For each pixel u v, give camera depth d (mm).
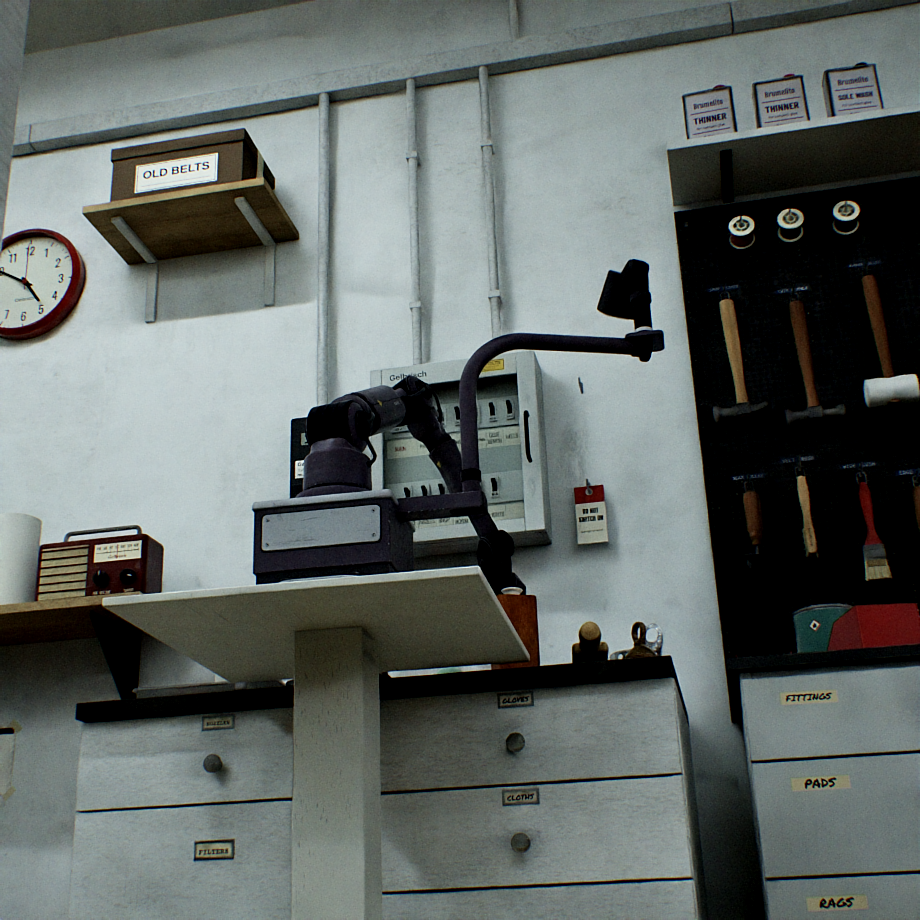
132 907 2055
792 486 2566
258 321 3017
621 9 3112
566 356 2811
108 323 3109
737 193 2846
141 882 2067
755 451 2609
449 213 3010
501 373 2716
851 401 2602
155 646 2776
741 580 2528
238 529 2833
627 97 3017
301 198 3117
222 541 2831
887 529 2494
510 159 3027
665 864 1904
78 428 3020
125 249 3090
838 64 2925
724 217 2815
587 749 1989
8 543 2760
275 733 2107
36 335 3134
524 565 2660
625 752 1975
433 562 2706
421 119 3124
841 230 2724
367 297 2976
